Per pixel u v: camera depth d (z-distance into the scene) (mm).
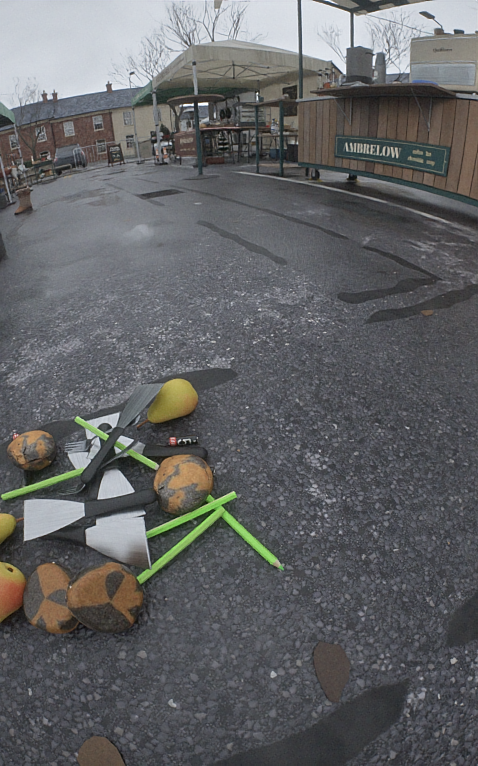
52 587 296
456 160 1658
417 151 1883
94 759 172
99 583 291
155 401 541
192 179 3515
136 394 536
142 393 529
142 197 2635
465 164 1615
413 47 1489
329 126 2530
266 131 6894
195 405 550
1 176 5738
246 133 8385
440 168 1788
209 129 4990
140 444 511
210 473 434
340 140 2483
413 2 1636
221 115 8881
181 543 378
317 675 255
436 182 1880
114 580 302
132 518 370
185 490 409
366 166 2385
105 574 299
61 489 449
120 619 287
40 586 296
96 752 179
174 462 439
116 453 491
